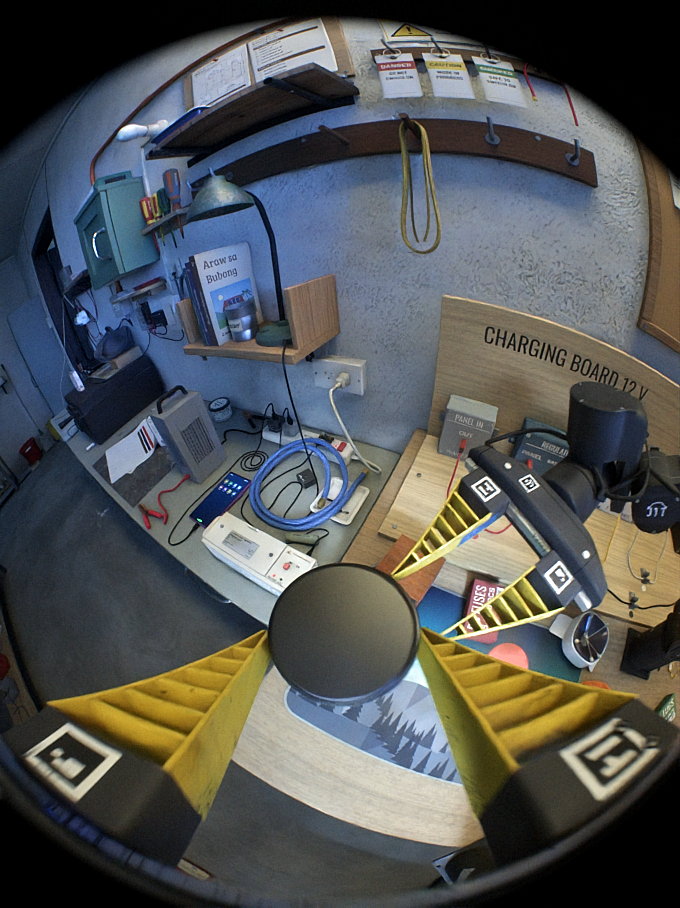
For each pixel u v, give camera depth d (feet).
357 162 0.892
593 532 1.182
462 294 1.240
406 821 0.472
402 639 0.296
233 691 0.214
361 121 0.651
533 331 1.058
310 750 0.774
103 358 3.029
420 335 1.556
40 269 3.720
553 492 0.577
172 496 2.251
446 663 0.252
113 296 2.525
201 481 2.304
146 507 2.194
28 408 7.296
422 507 1.495
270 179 1.132
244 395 2.882
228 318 1.646
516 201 0.695
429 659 0.282
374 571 0.352
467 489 0.695
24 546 4.917
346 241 1.322
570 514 0.528
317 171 1.010
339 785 0.648
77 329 5.776
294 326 1.406
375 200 1.052
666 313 0.489
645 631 0.631
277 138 0.860
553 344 1.032
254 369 2.527
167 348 3.006
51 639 3.272
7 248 2.794
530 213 0.702
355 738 0.796
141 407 3.398
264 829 1.484
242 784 2.034
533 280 0.957
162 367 3.376
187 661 3.328
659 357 0.679
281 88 0.364
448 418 1.537
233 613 3.866
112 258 1.597
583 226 0.566
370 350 1.816
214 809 1.660
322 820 1.629
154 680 0.199
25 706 1.660
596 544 1.128
